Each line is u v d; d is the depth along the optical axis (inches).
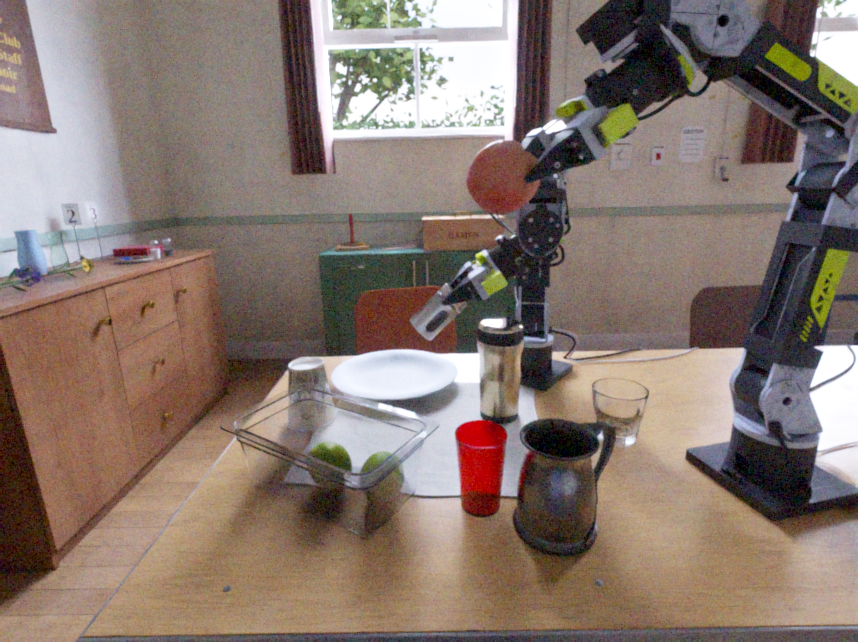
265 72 108.88
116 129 95.88
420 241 118.79
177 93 110.09
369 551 20.69
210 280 95.50
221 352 99.79
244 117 111.40
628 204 116.29
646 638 16.75
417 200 116.20
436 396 35.88
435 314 29.14
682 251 119.23
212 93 110.07
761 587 18.38
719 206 115.65
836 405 33.07
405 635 16.78
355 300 105.28
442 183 115.14
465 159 113.68
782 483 23.22
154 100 109.48
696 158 113.41
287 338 125.53
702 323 62.72
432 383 36.57
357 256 102.43
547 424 22.35
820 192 20.91
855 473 25.37
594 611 17.52
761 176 114.48
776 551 20.15
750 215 116.88
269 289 122.10
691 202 116.12
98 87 90.88
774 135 108.09
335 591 18.66
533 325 37.15
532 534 20.77
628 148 111.43
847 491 22.97
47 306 54.80
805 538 20.85
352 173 114.60
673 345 125.04
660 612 17.41
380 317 65.88
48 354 54.79
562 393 36.03
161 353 77.66
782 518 21.98
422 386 36.65
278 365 121.21
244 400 101.14
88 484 60.67
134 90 102.06
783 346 21.84
